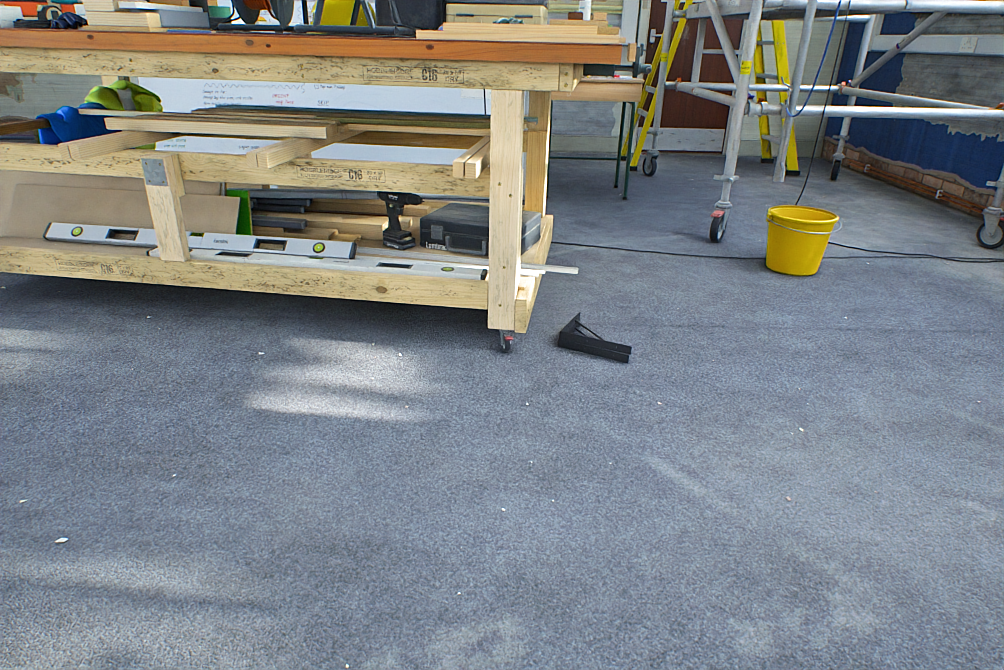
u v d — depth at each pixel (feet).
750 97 10.365
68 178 8.135
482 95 13.243
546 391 6.342
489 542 4.432
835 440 5.672
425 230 8.097
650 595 4.041
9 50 6.507
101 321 7.608
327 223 8.494
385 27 6.192
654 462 5.315
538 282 8.159
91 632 3.701
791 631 3.818
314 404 6.022
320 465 5.176
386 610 3.890
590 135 19.569
